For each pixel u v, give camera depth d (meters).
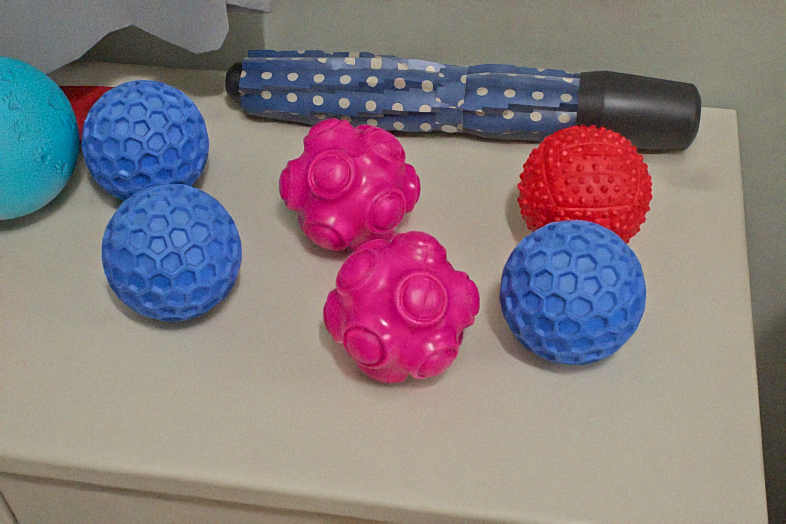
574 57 0.680
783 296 0.802
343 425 0.522
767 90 0.675
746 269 0.582
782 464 0.950
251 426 0.524
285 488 0.501
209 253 0.533
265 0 0.629
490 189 0.630
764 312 0.817
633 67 0.678
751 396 0.526
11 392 0.542
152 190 0.541
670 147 0.635
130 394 0.539
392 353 0.500
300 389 0.537
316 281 0.586
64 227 0.620
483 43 0.684
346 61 0.649
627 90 0.622
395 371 0.519
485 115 0.638
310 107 0.651
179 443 0.518
